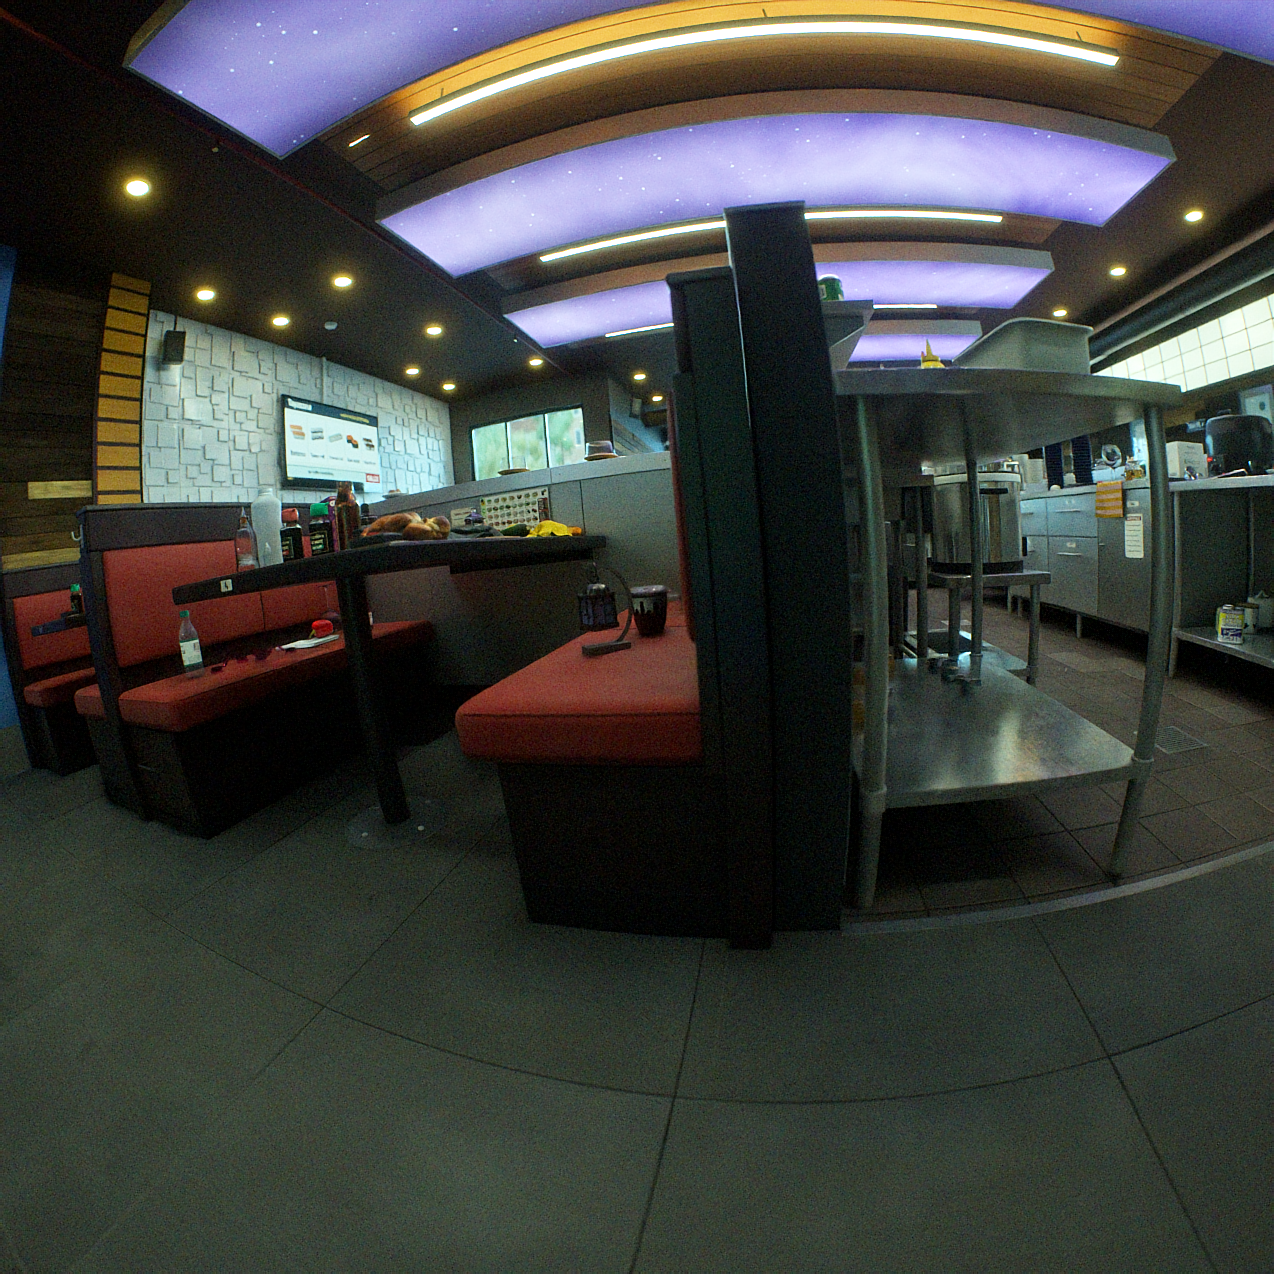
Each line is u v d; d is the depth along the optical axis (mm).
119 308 1922
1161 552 624
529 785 854
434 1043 611
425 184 2043
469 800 1463
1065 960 587
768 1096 506
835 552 706
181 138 1171
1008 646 2555
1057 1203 241
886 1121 430
